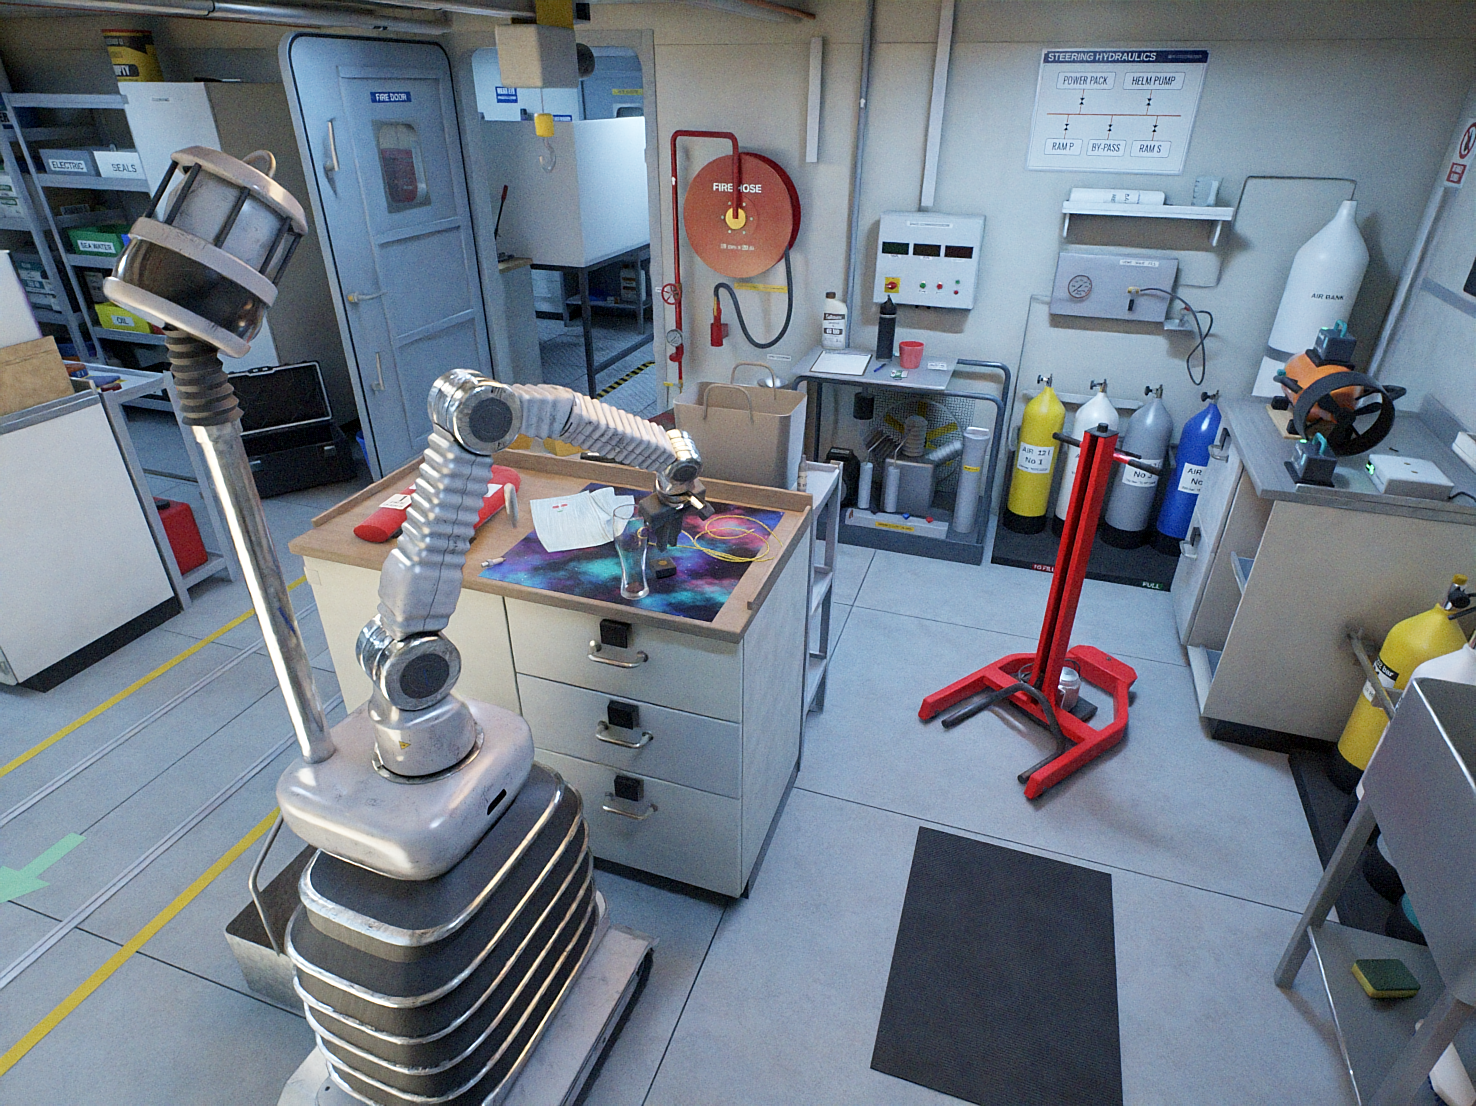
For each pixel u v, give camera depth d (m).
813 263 3.790
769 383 4.059
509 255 4.900
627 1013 1.856
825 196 3.642
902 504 3.800
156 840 2.288
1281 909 2.121
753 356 4.088
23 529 2.690
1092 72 3.130
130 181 4.231
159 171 4.090
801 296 3.876
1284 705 2.538
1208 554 2.809
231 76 4.310
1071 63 3.139
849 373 3.455
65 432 2.762
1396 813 1.511
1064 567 2.480
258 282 1.029
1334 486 2.263
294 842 2.285
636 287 6.761
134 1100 1.705
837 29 3.338
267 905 1.933
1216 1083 1.745
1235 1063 1.781
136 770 2.520
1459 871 1.301
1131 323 3.481
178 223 0.991
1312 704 2.508
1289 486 2.282
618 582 1.782
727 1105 1.702
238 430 1.109
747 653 1.725
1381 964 1.712
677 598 1.727
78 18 4.446
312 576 1.995
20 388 2.631
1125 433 3.545
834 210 3.656
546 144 2.784
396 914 1.305
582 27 3.646
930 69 3.298
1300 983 1.941
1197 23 2.971
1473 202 2.664
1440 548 2.201
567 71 2.705
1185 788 2.479
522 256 5.074
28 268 4.861
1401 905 1.953
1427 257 2.885
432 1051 1.352
